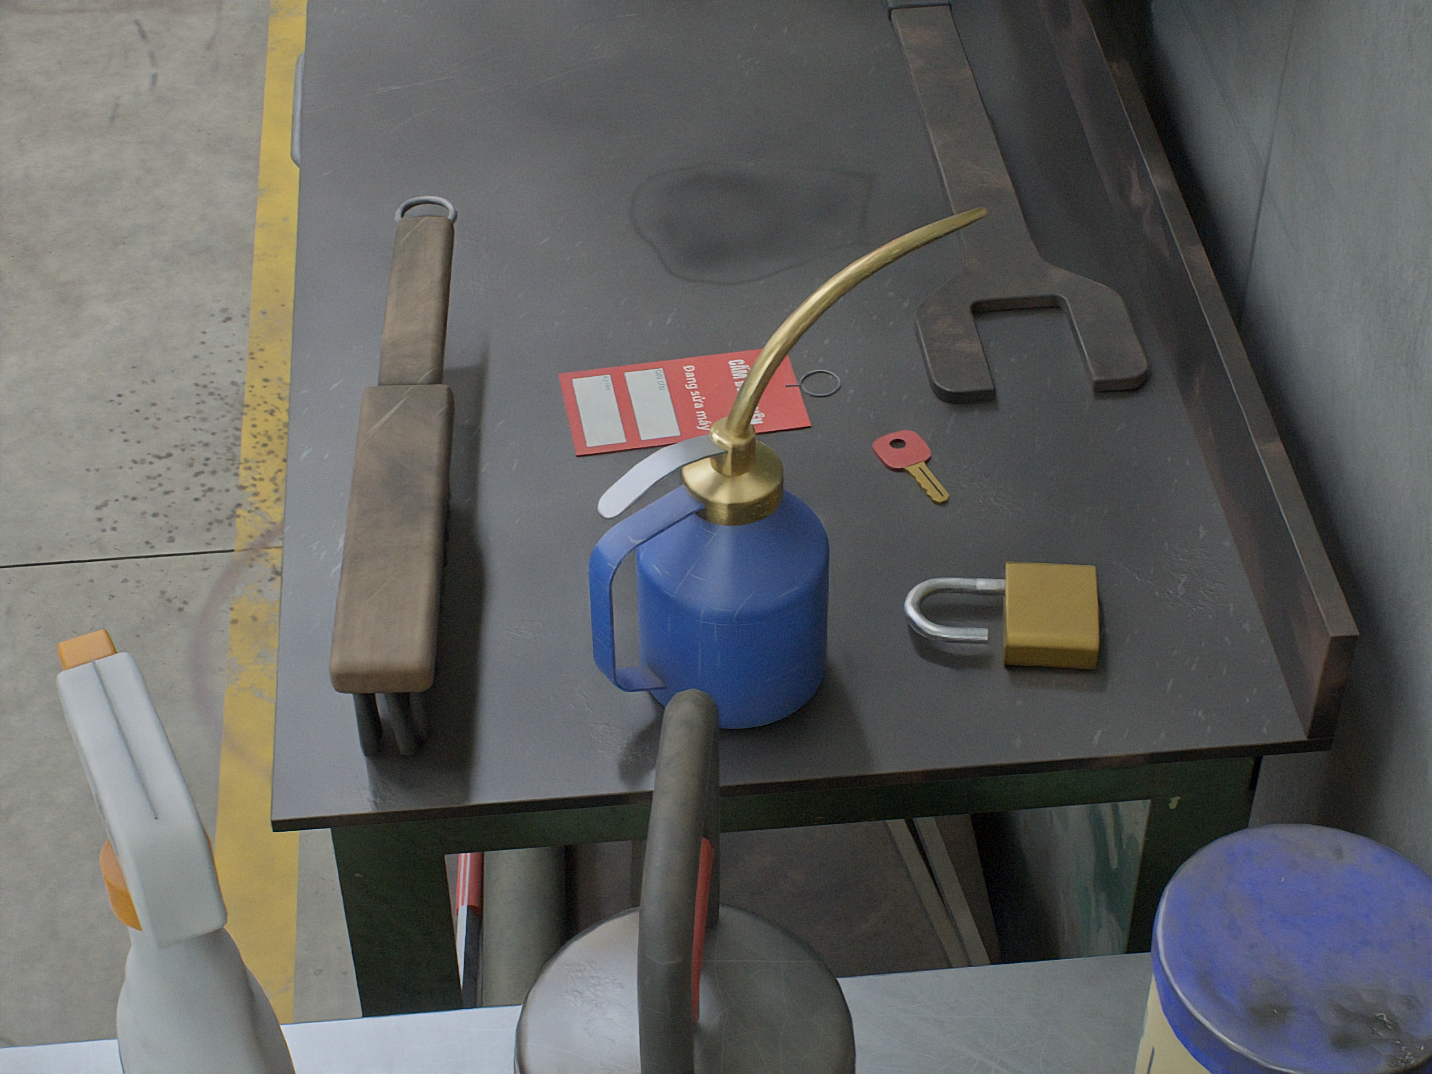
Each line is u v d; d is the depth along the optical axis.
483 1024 0.920
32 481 2.422
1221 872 0.839
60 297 2.638
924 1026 0.918
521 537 1.099
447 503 1.098
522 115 1.344
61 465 2.440
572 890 1.741
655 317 1.214
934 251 1.251
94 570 2.330
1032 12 1.418
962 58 1.366
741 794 0.996
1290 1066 0.781
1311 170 1.066
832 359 1.189
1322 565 0.996
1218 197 1.212
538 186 1.295
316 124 1.339
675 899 0.691
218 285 2.651
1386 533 1.003
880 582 1.076
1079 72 1.329
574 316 1.215
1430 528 0.953
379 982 1.089
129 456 2.449
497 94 1.359
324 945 2.007
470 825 1.024
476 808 0.987
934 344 1.184
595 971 0.812
